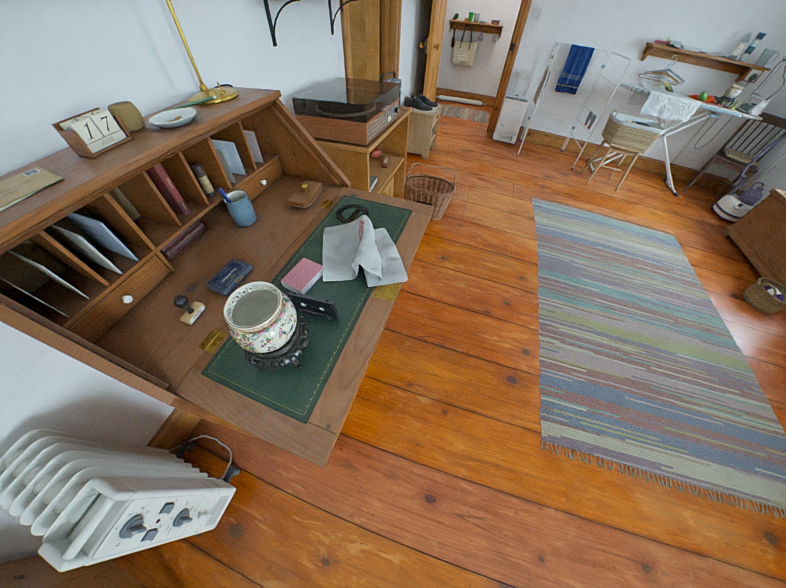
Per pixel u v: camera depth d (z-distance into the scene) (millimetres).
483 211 2119
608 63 2341
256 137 837
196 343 506
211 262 647
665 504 917
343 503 924
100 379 671
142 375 417
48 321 344
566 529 877
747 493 925
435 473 998
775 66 1809
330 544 843
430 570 806
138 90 571
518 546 848
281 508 901
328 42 1179
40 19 392
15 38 374
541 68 2576
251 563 795
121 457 618
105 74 504
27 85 405
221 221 753
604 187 2546
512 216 2099
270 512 891
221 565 785
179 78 649
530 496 947
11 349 481
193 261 648
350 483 967
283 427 421
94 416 674
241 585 757
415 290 1578
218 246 685
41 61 411
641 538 852
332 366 493
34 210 331
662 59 2164
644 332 1434
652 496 936
